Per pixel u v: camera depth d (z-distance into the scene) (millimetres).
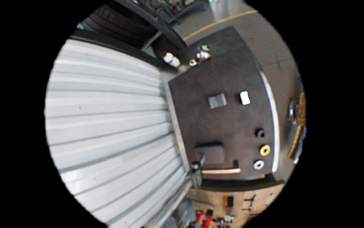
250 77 223
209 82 323
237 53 234
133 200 213
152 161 370
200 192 395
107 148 229
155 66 608
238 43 273
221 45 329
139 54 457
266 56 578
